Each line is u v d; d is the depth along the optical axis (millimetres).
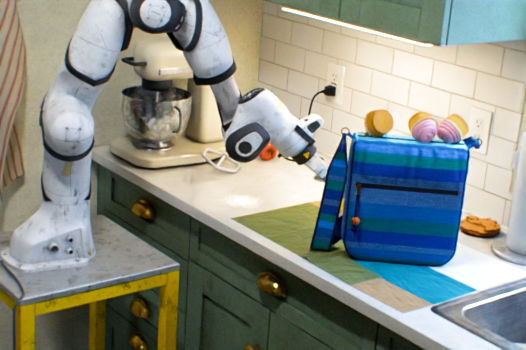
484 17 2231
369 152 2143
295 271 2200
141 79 2969
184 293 2665
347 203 2191
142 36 2926
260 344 2415
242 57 3180
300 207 2545
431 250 2213
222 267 2500
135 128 2760
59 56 2778
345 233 2212
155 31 2172
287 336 2323
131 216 2837
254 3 3146
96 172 2968
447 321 1969
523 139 2258
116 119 2956
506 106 2454
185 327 2691
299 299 2278
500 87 2460
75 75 2210
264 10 3163
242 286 2441
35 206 2873
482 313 2075
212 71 2279
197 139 2911
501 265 2269
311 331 2247
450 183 2158
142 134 2760
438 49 2604
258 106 2322
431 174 2150
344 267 2190
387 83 2772
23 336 2157
